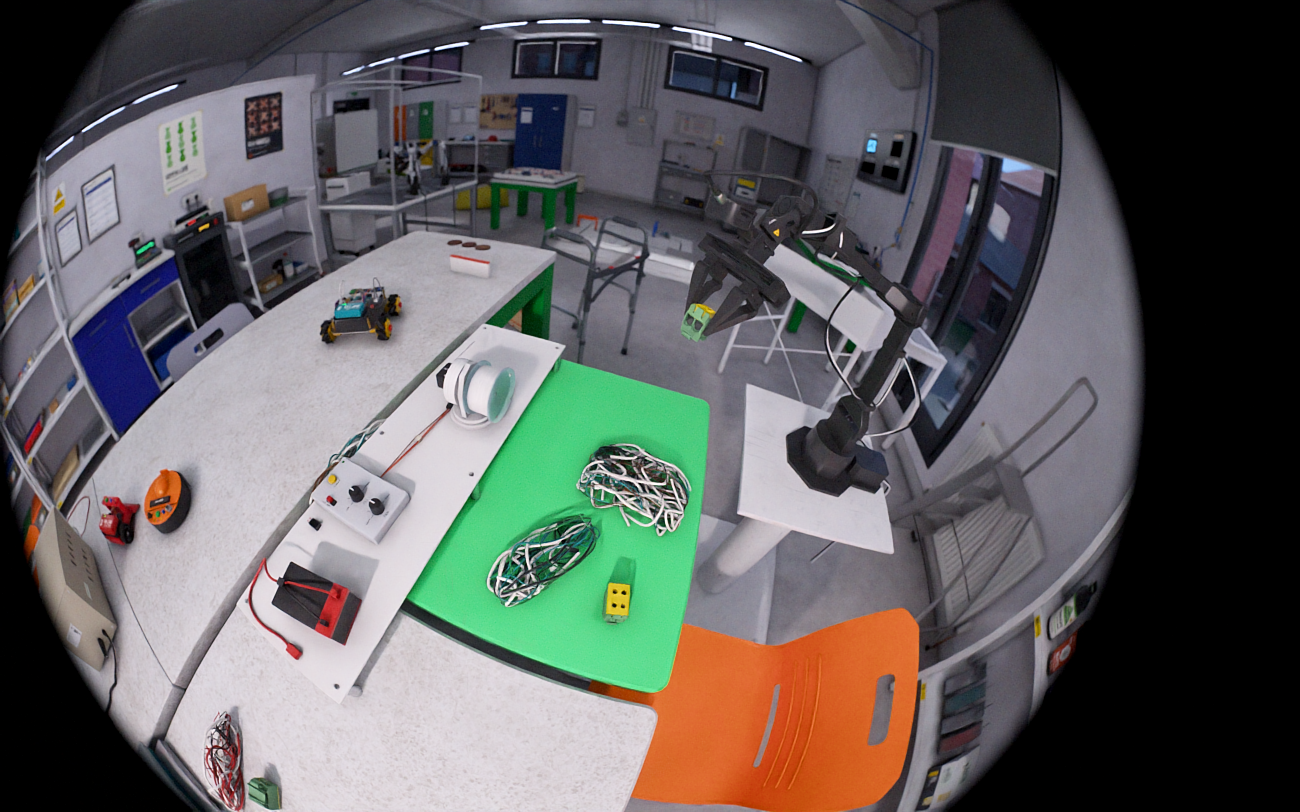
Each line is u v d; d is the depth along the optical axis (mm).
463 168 6719
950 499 1024
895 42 1135
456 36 5105
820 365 2433
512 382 721
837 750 226
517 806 201
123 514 261
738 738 423
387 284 1116
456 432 603
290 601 286
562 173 4139
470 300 1060
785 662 511
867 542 535
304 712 232
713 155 5358
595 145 5946
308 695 256
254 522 422
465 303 1043
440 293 1083
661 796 327
